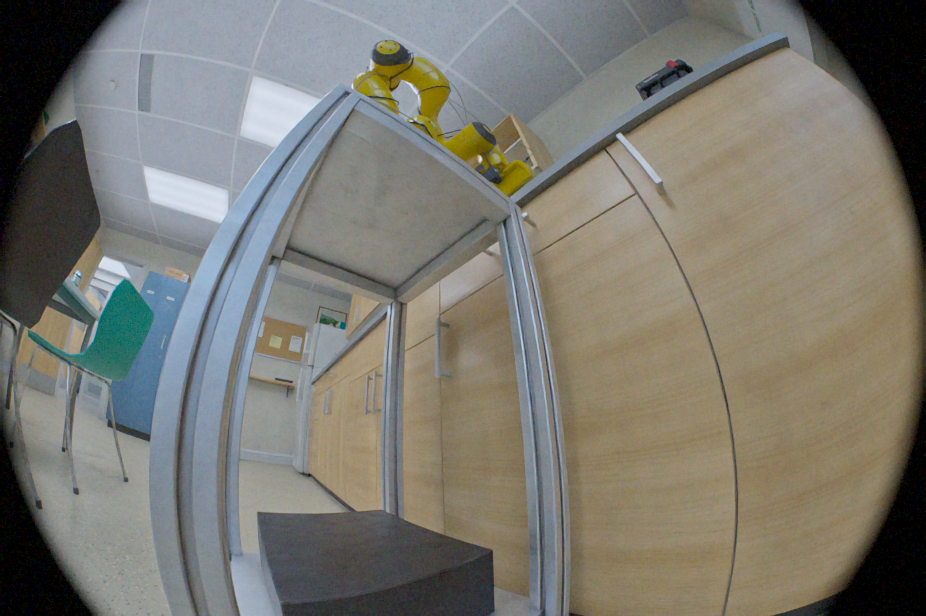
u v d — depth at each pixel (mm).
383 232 519
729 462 175
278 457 2456
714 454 193
